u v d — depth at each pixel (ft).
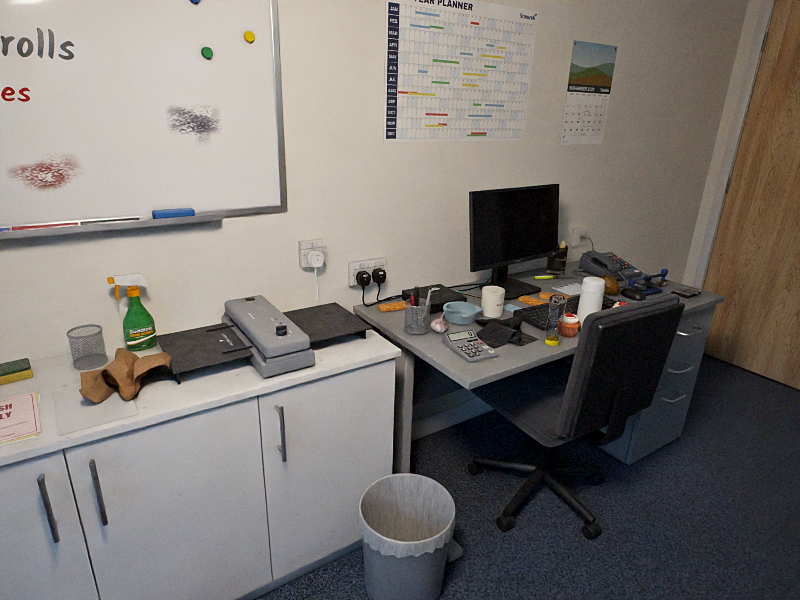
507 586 5.395
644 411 6.883
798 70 8.638
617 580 5.504
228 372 4.501
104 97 4.285
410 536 5.640
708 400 9.047
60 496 3.693
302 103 5.252
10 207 4.167
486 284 7.033
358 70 5.473
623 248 9.292
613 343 4.871
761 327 9.790
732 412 8.702
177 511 4.258
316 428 4.796
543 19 6.639
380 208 6.165
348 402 4.912
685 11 8.172
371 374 4.963
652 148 8.829
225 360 4.362
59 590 3.908
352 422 5.020
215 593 4.744
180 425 4.034
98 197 4.485
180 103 4.609
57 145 4.210
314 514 5.123
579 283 7.341
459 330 5.410
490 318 6.013
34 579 3.777
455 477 6.965
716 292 10.365
